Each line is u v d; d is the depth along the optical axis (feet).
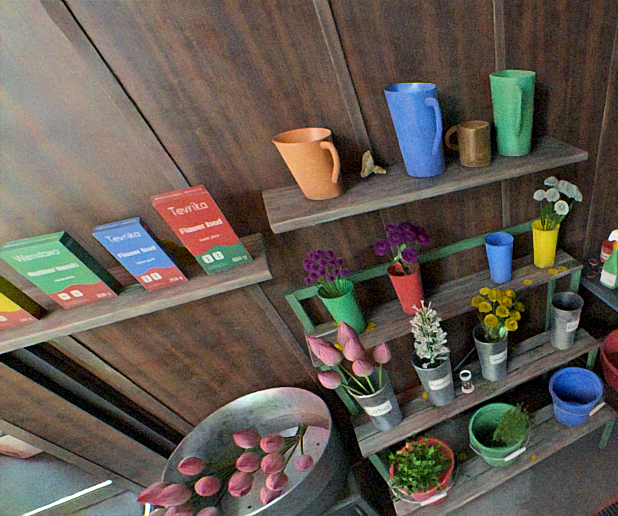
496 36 2.879
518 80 2.762
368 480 4.990
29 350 2.567
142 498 2.569
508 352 4.623
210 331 3.222
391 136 2.968
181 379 3.364
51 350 2.727
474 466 4.524
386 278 3.788
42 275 2.080
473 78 3.003
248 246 2.758
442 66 2.838
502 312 3.391
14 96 1.933
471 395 4.140
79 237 2.407
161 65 2.120
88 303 2.270
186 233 2.279
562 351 4.613
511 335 5.493
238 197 2.707
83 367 2.921
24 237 2.280
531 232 4.404
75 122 2.093
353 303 3.268
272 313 3.387
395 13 2.498
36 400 2.878
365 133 2.846
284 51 2.341
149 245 2.209
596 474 5.467
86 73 2.003
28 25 1.821
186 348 3.210
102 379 3.028
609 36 3.359
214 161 2.509
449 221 3.738
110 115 2.142
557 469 5.539
